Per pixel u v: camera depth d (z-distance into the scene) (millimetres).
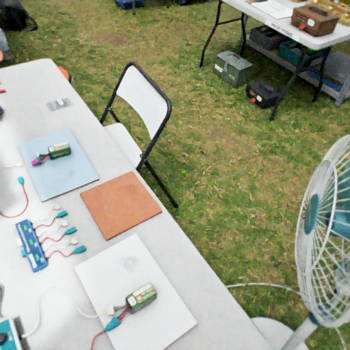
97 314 861
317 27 2122
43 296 892
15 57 3166
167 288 919
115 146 1325
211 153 2378
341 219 759
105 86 2906
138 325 846
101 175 1211
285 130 2613
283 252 1843
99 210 1091
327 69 2894
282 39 3352
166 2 4399
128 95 1730
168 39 3628
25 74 1658
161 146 2400
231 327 864
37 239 1012
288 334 1510
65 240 1015
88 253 989
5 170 1201
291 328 1560
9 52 3227
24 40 3378
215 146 2434
